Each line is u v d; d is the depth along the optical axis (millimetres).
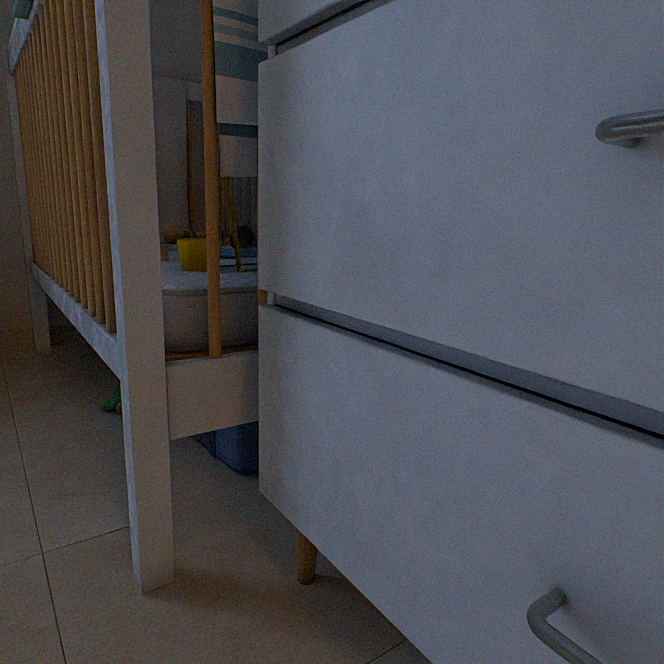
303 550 666
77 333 1716
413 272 377
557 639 269
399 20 362
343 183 436
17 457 995
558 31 269
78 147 774
